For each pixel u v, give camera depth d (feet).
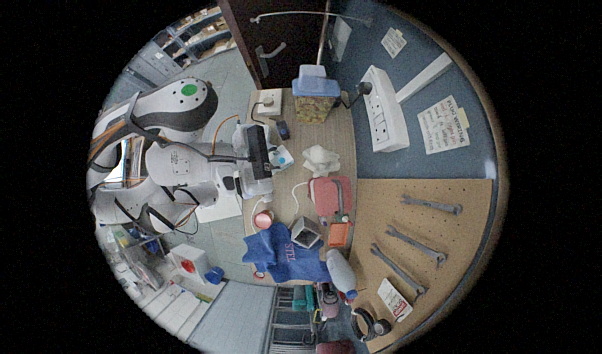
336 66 1.689
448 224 0.287
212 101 0.436
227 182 0.740
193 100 0.341
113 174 0.995
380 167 1.003
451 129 0.282
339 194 0.694
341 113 1.508
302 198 1.508
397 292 0.390
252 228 1.508
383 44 0.445
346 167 1.508
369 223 1.061
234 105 4.298
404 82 0.491
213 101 0.444
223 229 4.297
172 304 1.308
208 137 4.298
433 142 0.421
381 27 0.304
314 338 1.112
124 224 2.752
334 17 0.830
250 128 0.793
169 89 0.252
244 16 0.325
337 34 1.102
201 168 0.621
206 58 4.062
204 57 3.907
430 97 0.346
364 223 1.159
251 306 2.849
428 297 0.189
